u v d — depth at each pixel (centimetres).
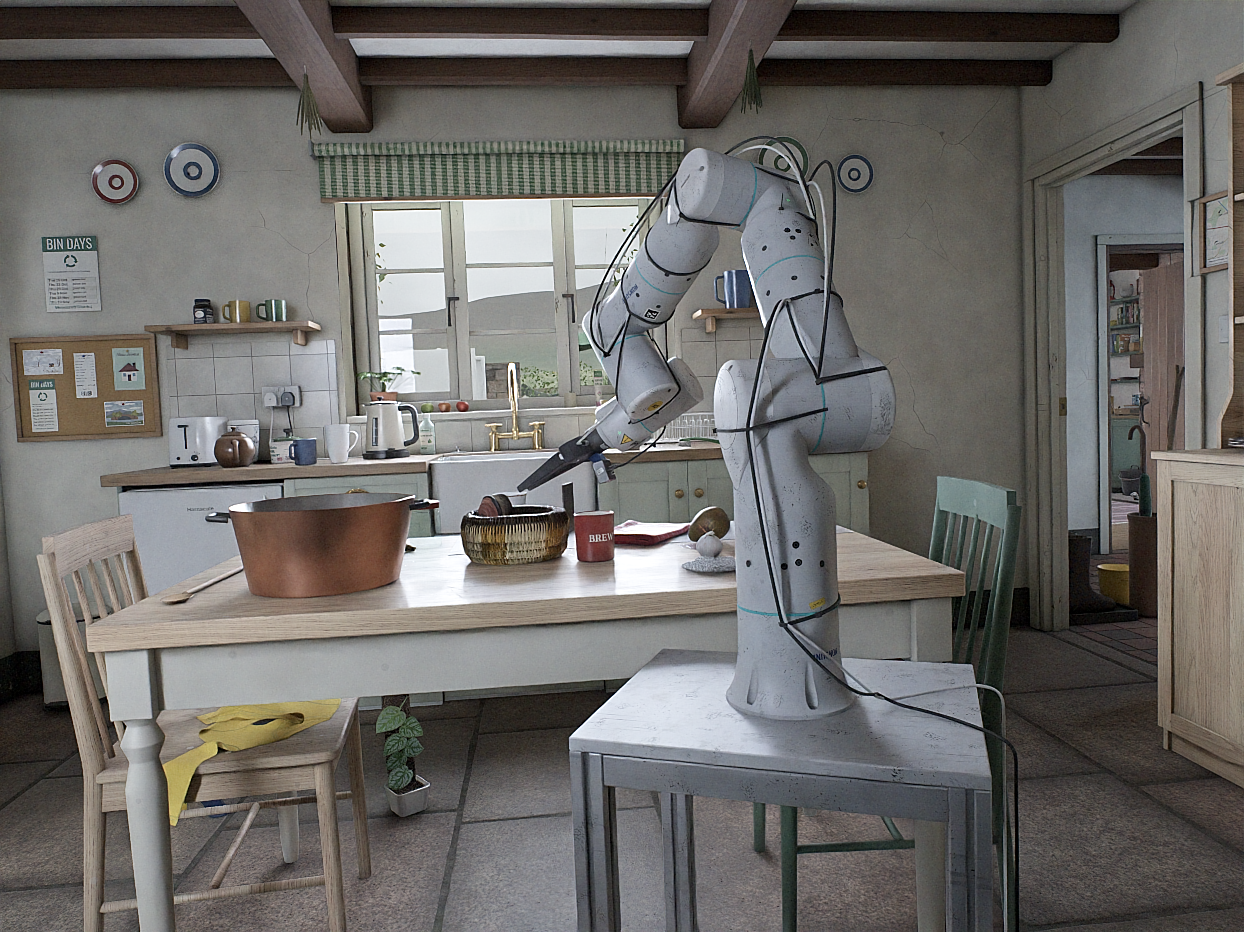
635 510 316.9
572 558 173.9
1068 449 554.5
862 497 324.9
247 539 145.0
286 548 142.6
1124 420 899.8
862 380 102.3
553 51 330.7
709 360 374.1
